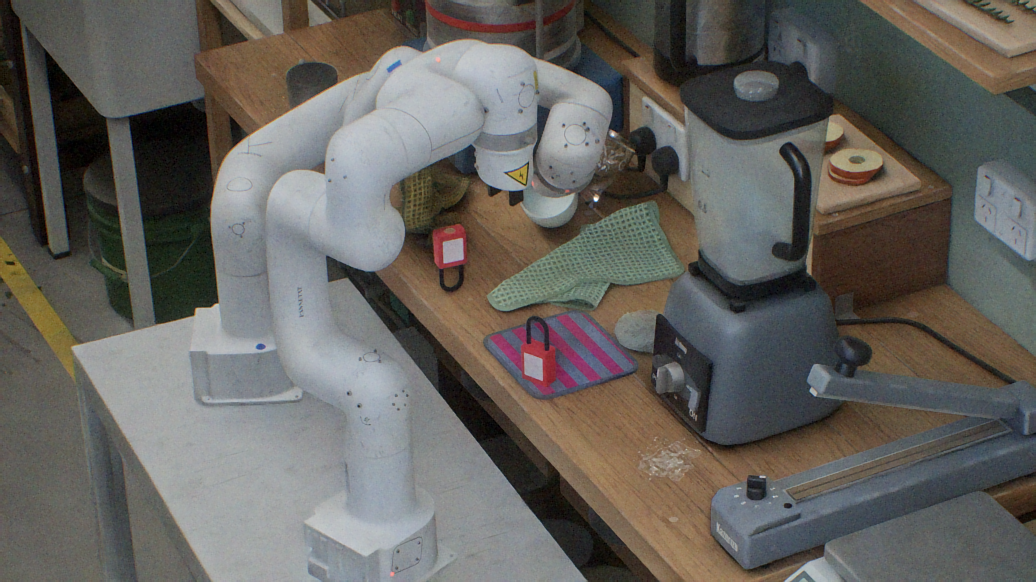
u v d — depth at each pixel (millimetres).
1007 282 3384
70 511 4655
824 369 2964
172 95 4707
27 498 4688
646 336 3392
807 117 3022
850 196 3379
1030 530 3106
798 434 3234
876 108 3548
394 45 4086
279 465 3456
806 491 3039
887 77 3502
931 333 3401
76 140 5736
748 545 2986
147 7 4591
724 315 3143
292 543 3321
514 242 3609
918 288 3488
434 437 3501
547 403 3297
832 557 2918
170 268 5028
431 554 3255
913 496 3070
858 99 3582
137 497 4685
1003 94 3277
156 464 3463
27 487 4714
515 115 3108
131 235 4815
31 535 4600
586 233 3588
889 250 3431
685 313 3187
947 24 2931
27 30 5050
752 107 3031
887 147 3509
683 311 3190
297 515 3368
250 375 3549
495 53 3096
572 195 3631
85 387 3681
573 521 3871
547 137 3394
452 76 3123
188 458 3472
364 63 4039
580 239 3578
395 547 3190
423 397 3577
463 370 3548
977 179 3315
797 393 3196
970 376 3329
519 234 3626
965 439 3117
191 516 3370
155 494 3432
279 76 4010
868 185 3401
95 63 4623
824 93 3059
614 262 3546
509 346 3395
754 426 3189
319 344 3159
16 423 4875
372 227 2994
